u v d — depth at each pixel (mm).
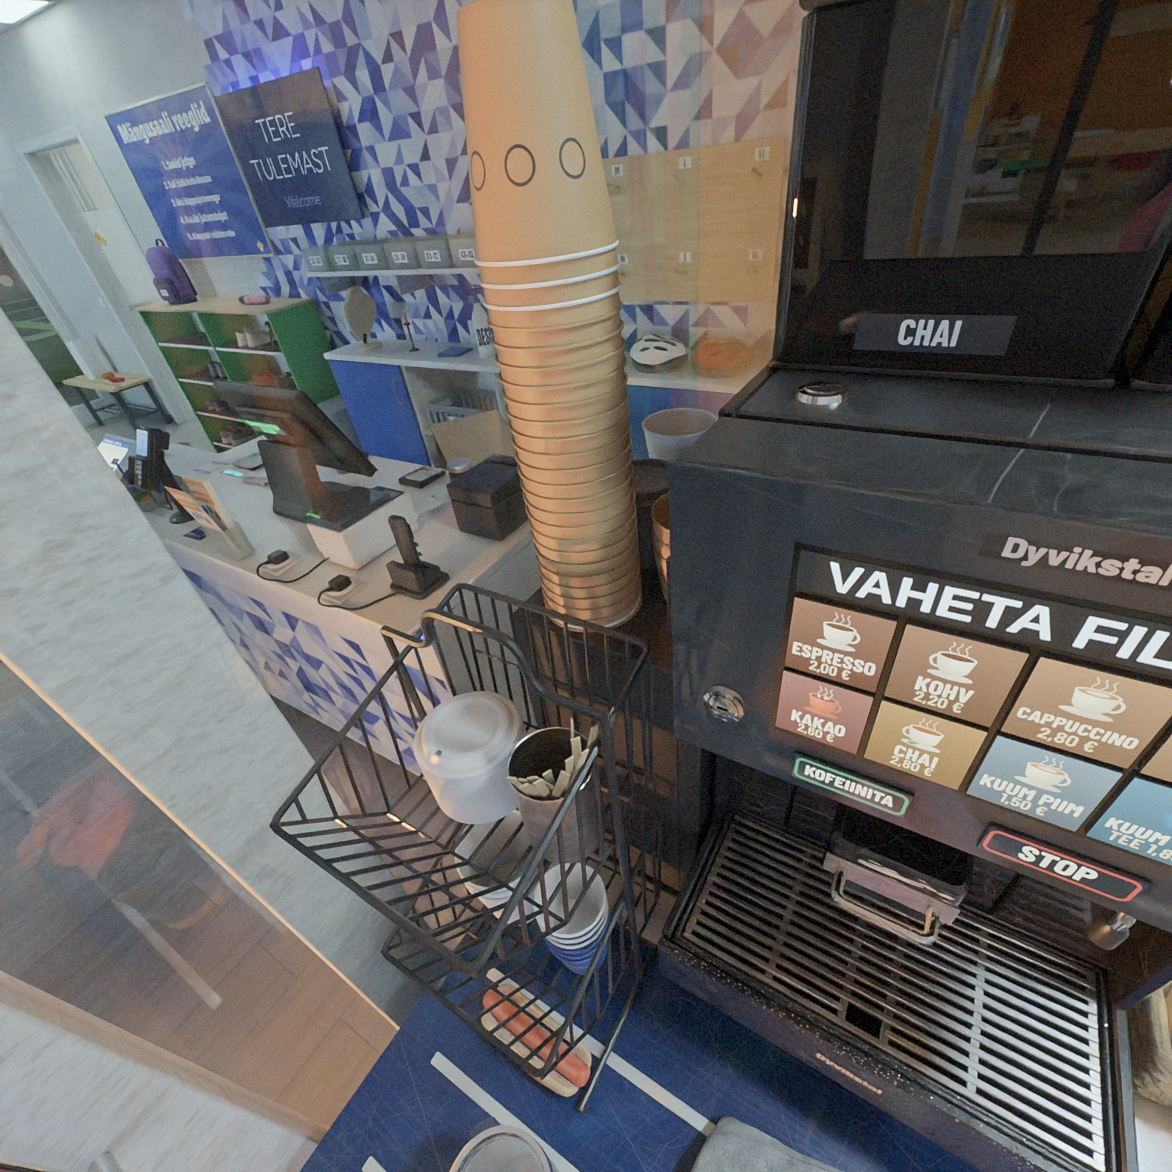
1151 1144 497
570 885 538
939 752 271
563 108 295
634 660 472
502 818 456
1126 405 250
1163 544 180
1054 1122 395
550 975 631
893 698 270
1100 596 198
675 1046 570
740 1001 481
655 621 506
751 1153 479
